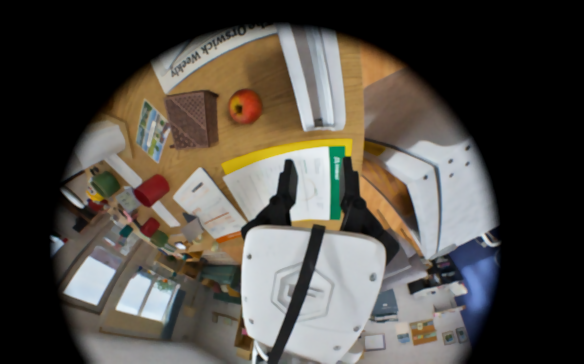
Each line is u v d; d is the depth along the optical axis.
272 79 0.092
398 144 0.130
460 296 0.789
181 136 0.130
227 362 1.943
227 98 0.117
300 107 0.087
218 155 0.220
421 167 0.092
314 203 0.302
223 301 3.094
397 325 1.334
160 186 0.252
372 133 0.201
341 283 0.057
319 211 0.318
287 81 0.093
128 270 1.417
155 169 0.230
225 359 2.001
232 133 0.178
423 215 0.144
